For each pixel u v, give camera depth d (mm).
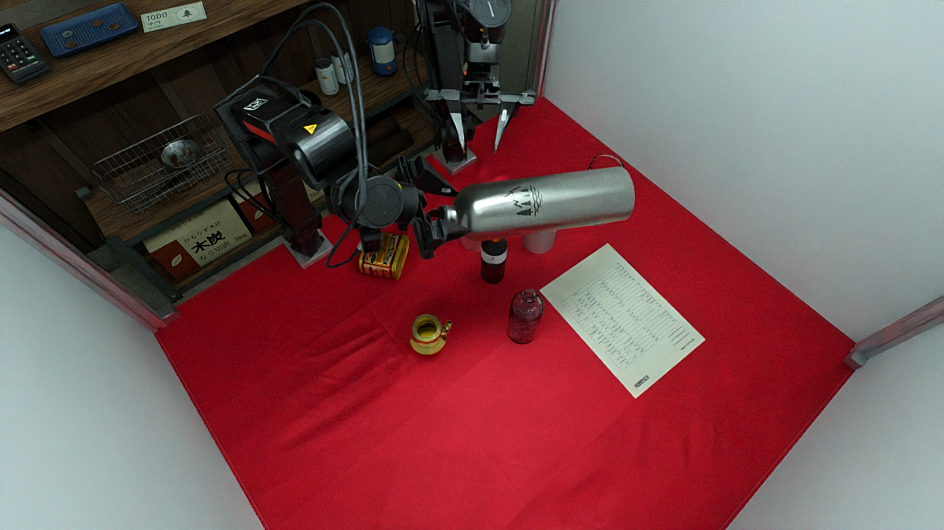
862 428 785
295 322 1074
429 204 1238
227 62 1688
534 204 758
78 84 1186
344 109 1853
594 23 1149
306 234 1044
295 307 1092
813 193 968
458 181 1276
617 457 955
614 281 1144
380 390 1007
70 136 1523
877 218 900
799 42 838
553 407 999
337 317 1083
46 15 1296
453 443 960
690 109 1078
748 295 1135
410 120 2287
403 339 1062
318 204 2051
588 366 1043
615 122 1274
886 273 944
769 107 940
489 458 948
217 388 1000
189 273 1869
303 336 1059
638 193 1272
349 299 1105
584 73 1262
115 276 1933
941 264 860
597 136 1357
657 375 1037
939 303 869
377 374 1023
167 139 1732
